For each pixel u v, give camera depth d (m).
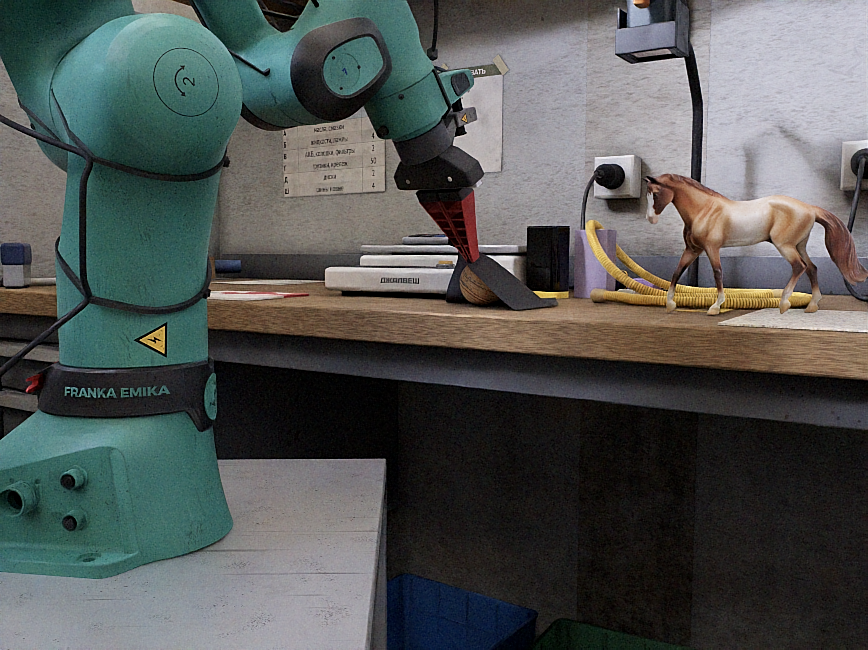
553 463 1.596
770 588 1.392
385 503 0.852
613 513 1.535
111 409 0.582
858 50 1.257
